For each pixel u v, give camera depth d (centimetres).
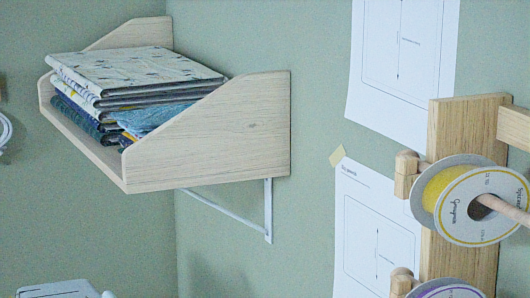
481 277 112.6
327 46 138.7
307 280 157.3
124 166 146.8
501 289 113.1
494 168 95.8
